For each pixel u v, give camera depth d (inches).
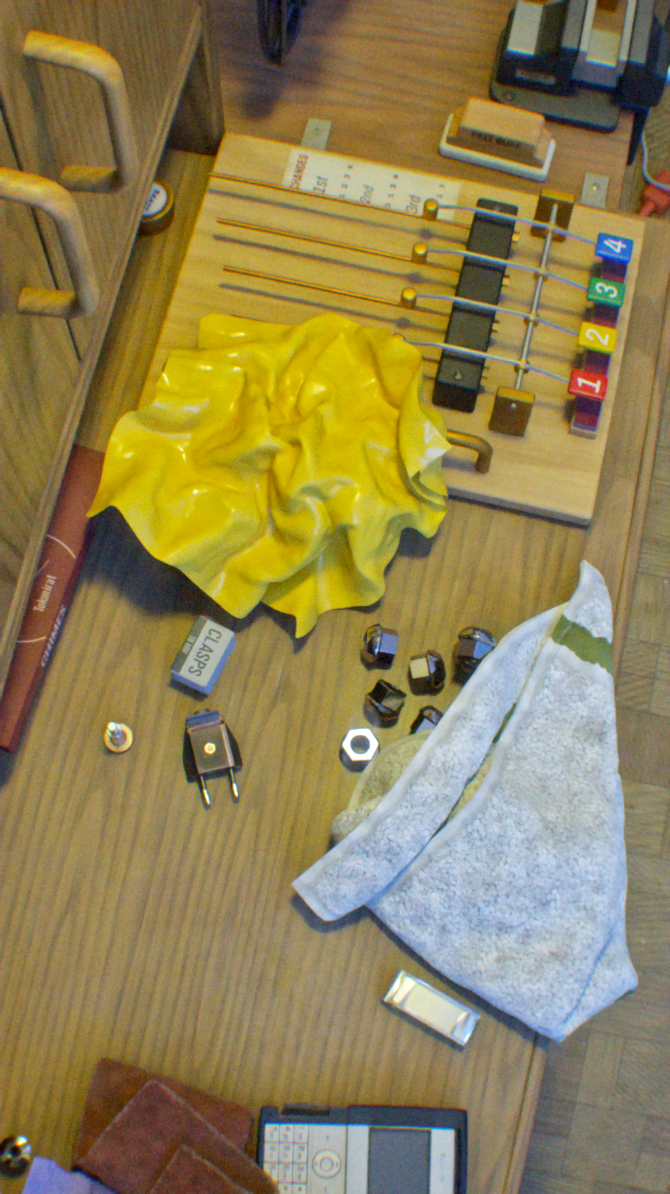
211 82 40.25
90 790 38.65
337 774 38.86
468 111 43.25
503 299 41.69
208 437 38.31
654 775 66.13
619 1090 62.40
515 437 40.58
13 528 31.12
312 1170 35.42
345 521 37.22
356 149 44.75
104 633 39.77
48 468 32.88
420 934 36.94
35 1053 36.81
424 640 39.85
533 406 40.83
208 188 42.54
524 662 39.06
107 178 28.55
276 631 39.85
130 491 36.51
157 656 39.63
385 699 38.46
